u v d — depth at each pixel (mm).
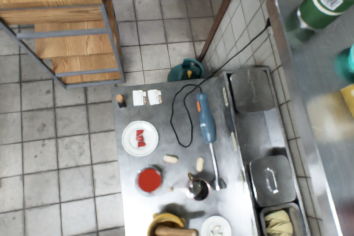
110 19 1511
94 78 1835
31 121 1766
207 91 1029
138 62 1979
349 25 485
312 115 429
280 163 856
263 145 971
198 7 2174
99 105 1858
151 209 894
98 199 1708
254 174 834
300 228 820
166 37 2064
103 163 1767
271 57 957
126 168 915
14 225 1604
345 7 405
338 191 404
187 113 996
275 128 931
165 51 2034
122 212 1710
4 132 1725
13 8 960
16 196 1644
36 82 1834
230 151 949
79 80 1816
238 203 936
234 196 945
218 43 1530
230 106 888
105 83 1877
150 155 938
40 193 1668
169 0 2150
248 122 985
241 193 890
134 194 898
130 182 906
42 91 1824
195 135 979
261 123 991
